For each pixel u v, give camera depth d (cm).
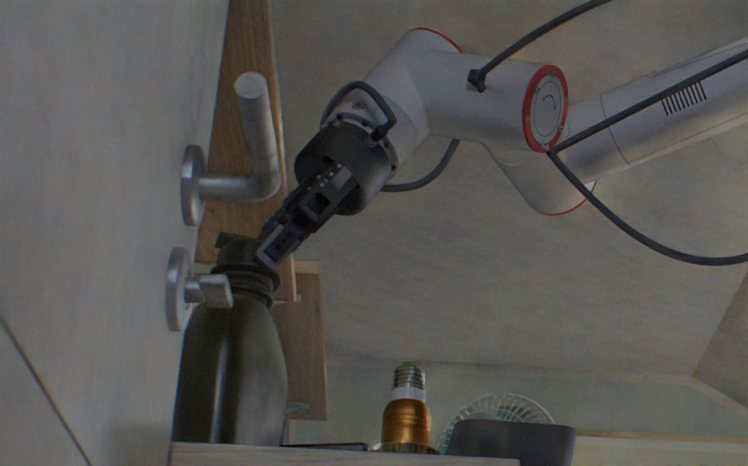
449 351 458.0
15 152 59.1
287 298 185.3
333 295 422.3
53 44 63.8
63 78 65.7
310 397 252.7
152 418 89.5
